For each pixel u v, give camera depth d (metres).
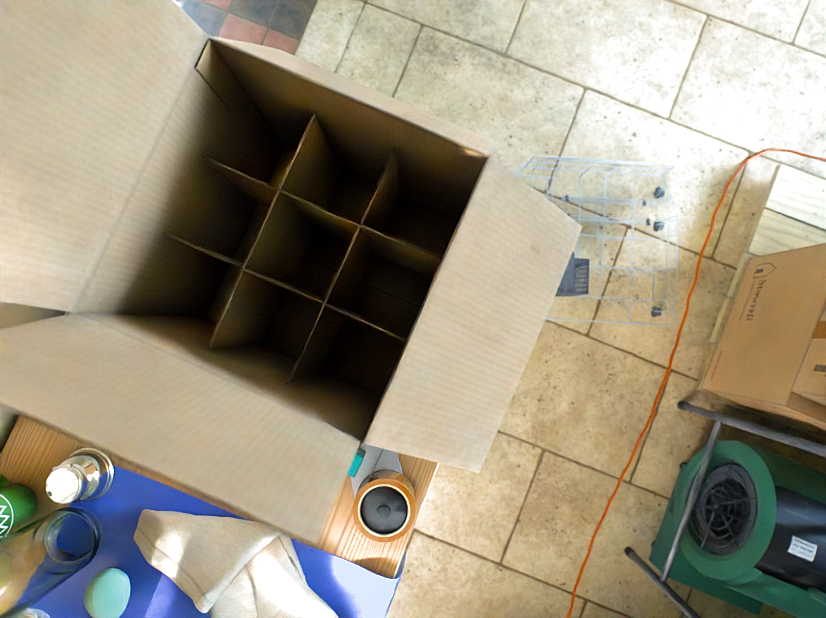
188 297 0.687
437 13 1.617
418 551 1.517
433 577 1.513
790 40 1.614
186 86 0.488
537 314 0.544
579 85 1.606
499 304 0.514
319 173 0.669
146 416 0.360
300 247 0.732
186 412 0.388
